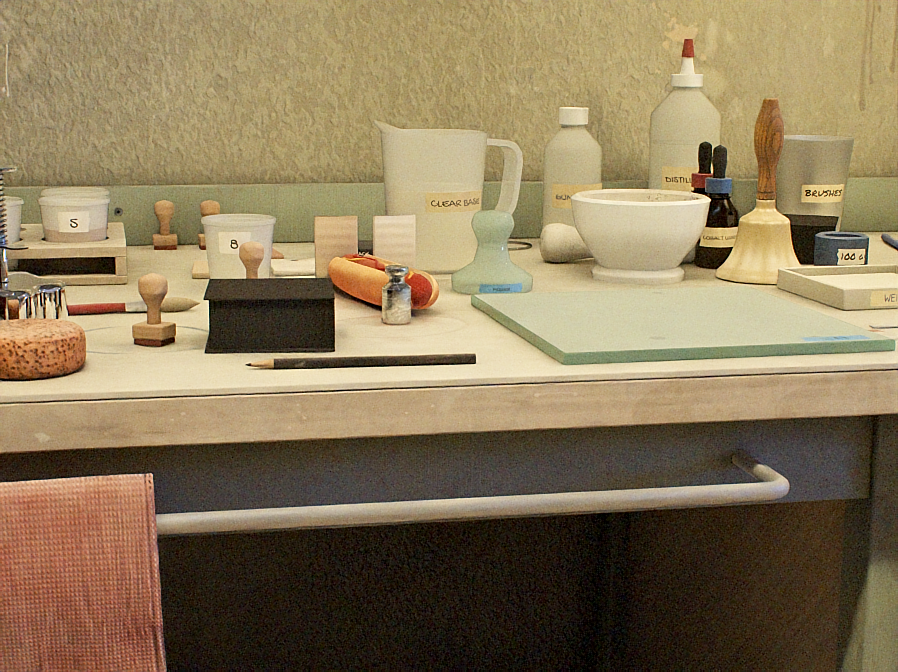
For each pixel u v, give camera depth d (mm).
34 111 1531
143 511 892
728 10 1656
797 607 1261
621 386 982
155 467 982
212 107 1565
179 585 1651
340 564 1684
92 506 887
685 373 989
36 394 908
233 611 1669
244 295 1033
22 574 876
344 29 1577
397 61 1594
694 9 1648
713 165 1425
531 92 1629
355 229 1287
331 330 1035
